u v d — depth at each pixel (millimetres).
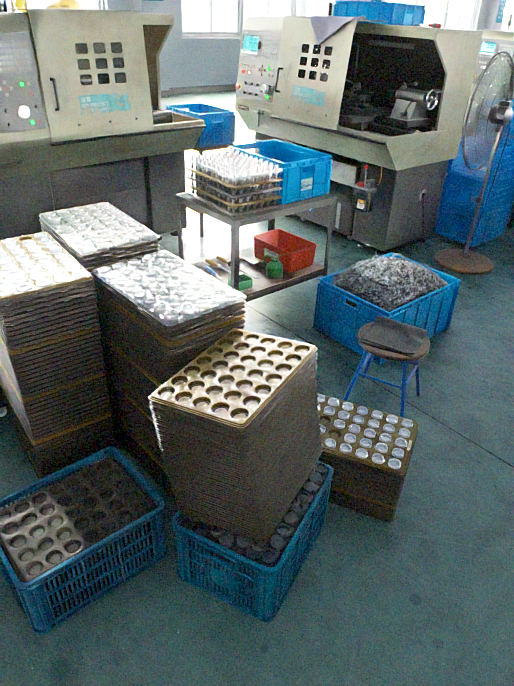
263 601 1462
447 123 3560
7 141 2753
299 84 3604
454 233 4262
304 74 3894
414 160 3494
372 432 1866
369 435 1839
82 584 1471
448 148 3697
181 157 3700
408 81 3875
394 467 1716
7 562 1374
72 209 2075
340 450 1780
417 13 3487
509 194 4095
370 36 3986
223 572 1491
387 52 3924
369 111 3589
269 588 1427
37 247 1801
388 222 3659
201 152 3663
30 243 1841
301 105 3632
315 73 3977
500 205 4070
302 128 3752
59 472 1652
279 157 2924
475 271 3620
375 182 3606
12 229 3154
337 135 3524
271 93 3838
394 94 3556
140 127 3179
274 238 3078
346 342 2767
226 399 1332
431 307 2749
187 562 1542
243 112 4144
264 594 1446
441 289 2719
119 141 3186
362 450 1781
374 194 3665
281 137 4087
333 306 2755
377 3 3393
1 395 2132
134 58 3015
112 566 1526
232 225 2381
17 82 2682
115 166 3449
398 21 3401
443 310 2858
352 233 3981
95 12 2794
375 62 4029
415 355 2116
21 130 2772
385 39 3901
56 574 1377
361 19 3348
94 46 3599
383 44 3864
